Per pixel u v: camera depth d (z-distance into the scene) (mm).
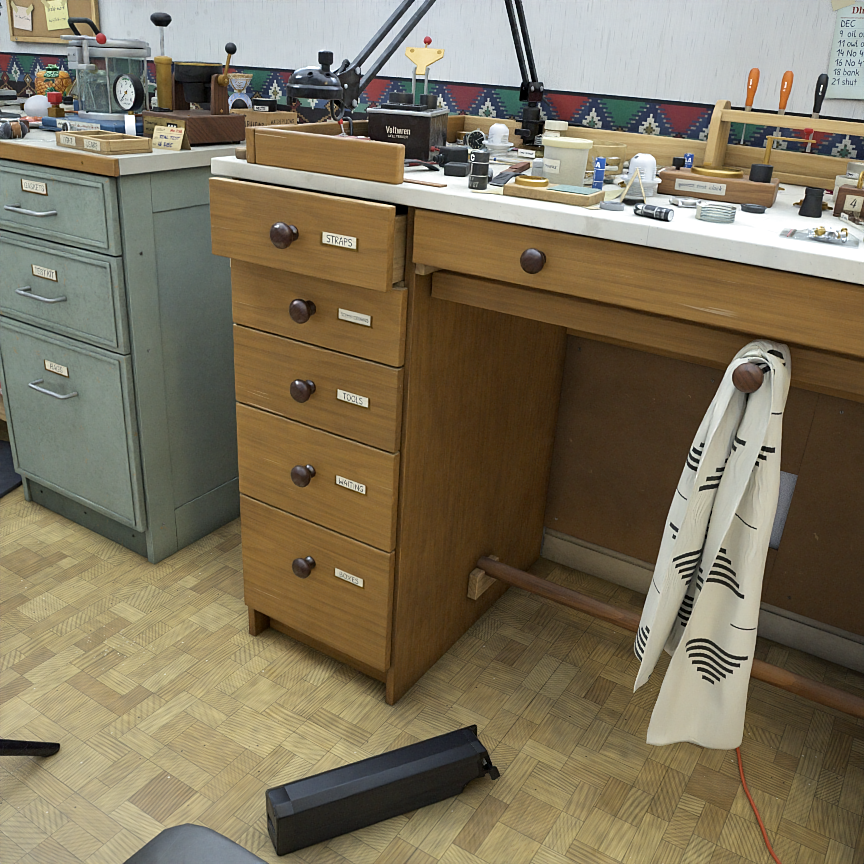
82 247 1629
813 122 1317
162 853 430
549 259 1058
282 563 1528
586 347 1757
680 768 1422
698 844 1280
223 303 1857
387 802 1271
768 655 1712
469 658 1657
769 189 1142
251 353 1395
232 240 1280
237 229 1268
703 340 1049
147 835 1240
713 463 1012
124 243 1589
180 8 2060
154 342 1713
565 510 1916
